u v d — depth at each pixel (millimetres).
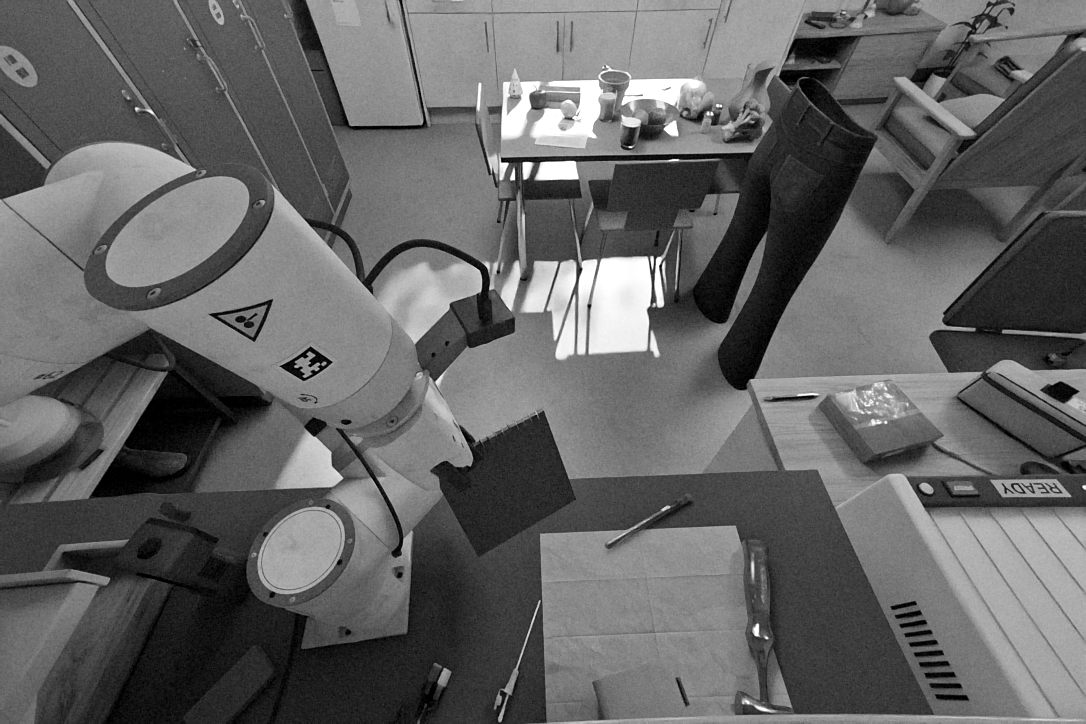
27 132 1035
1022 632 645
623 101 2117
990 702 607
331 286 216
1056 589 679
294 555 510
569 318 2245
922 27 3262
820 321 2238
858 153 1263
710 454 1795
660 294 2351
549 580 698
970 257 2531
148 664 637
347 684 619
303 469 1749
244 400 1883
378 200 2866
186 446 1726
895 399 1041
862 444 983
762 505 772
